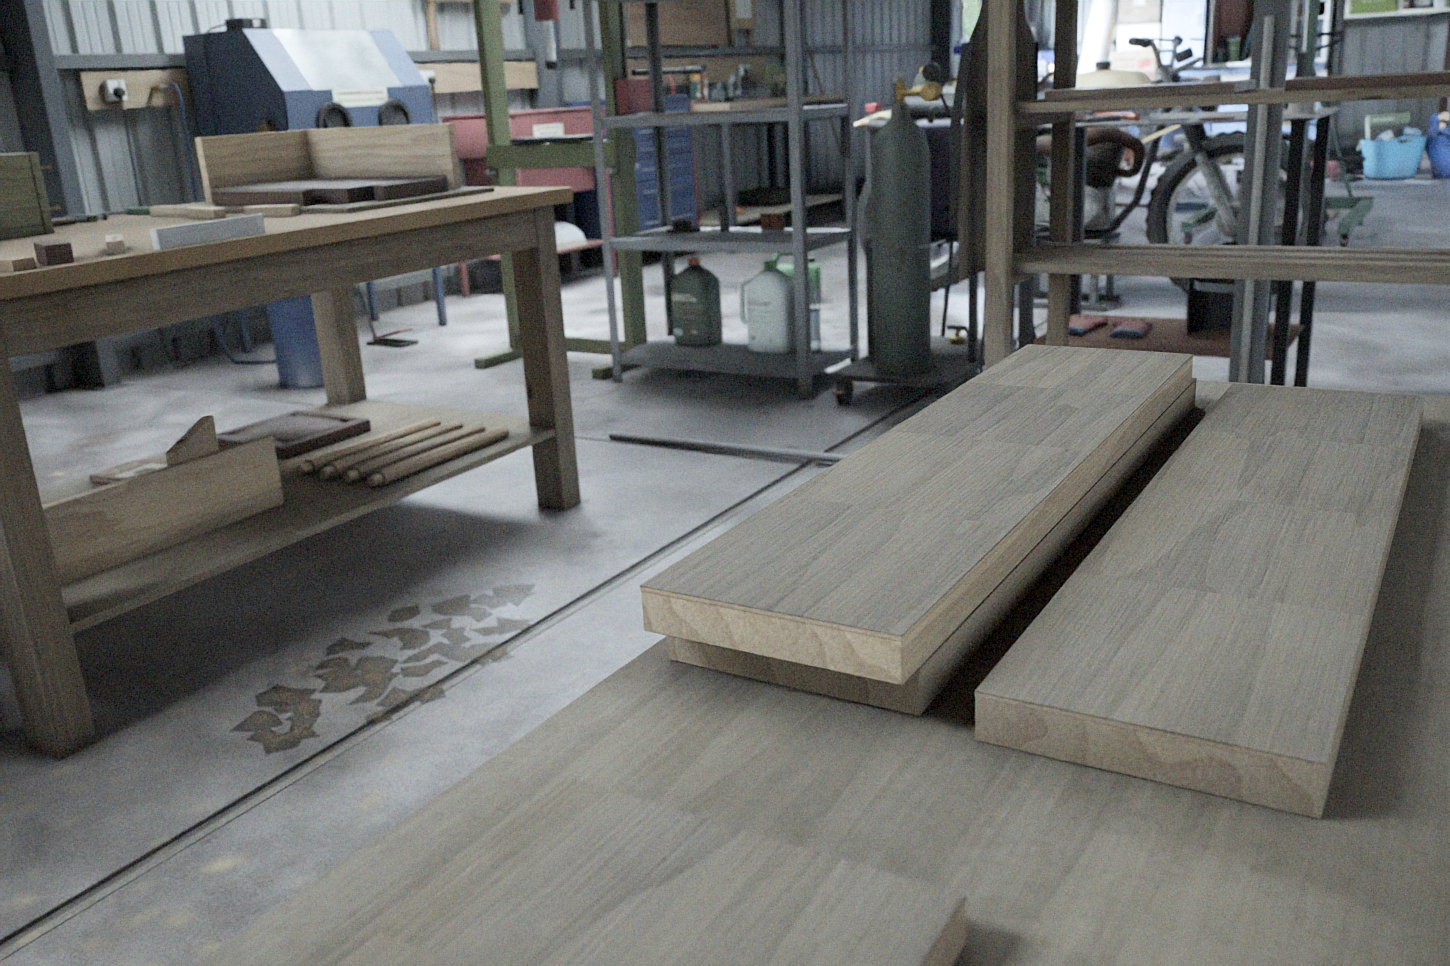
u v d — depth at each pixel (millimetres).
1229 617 601
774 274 4322
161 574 2273
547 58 4593
